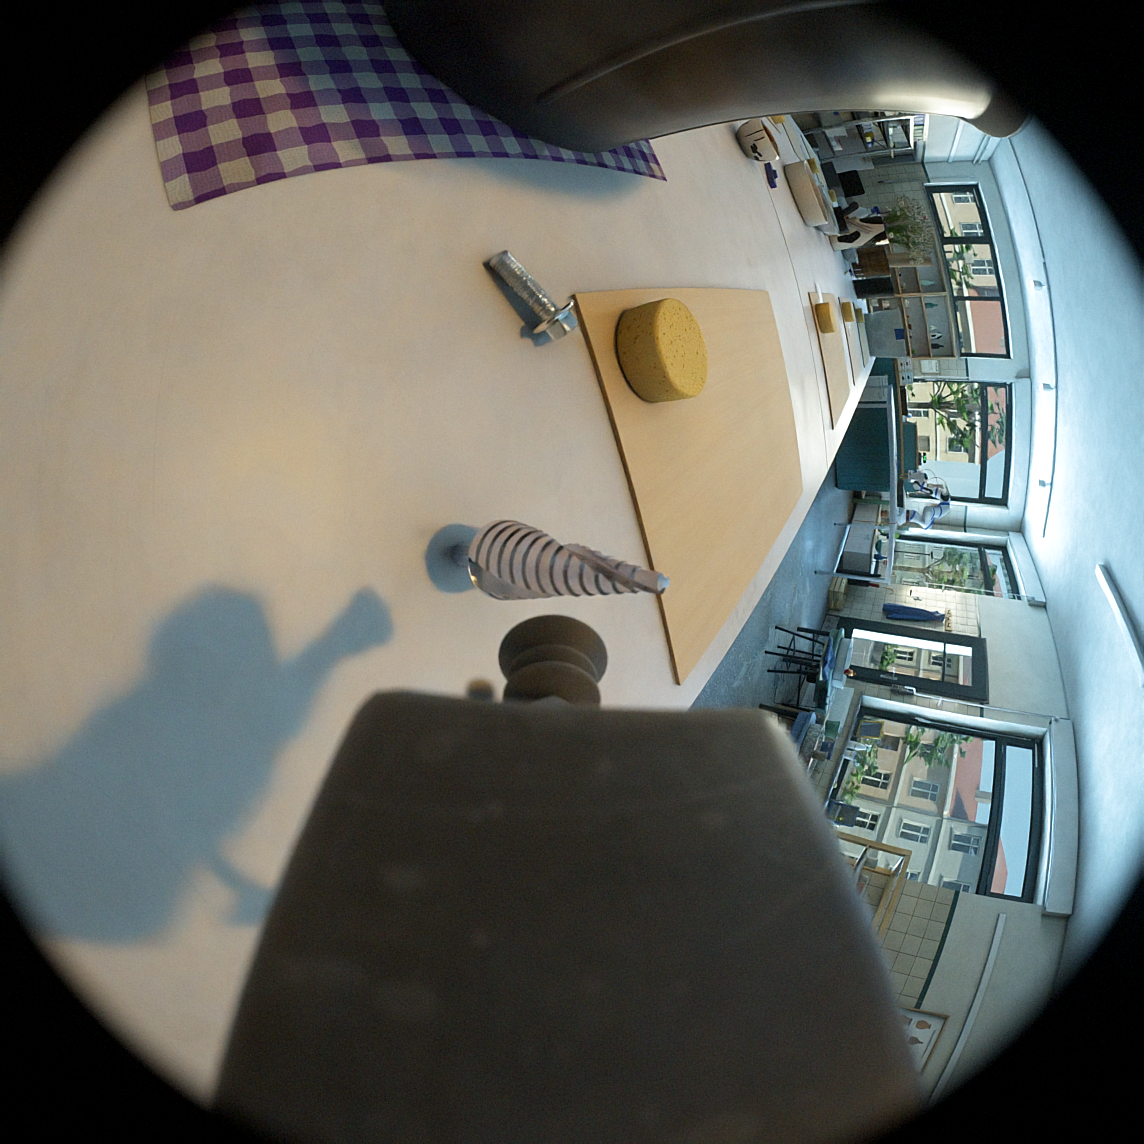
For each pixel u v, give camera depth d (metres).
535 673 0.079
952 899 1.567
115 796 0.076
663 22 0.066
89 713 0.073
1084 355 1.612
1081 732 1.660
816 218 0.642
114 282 0.060
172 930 0.079
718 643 0.382
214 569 0.108
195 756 0.102
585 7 0.064
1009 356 3.476
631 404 0.245
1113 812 0.827
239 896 0.106
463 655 0.185
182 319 0.084
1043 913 0.937
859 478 4.428
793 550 3.272
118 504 0.081
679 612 0.311
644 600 0.282
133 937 0.063
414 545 0.163
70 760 0.064
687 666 0.332
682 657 0.323
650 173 0.245
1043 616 3.048
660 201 0.258
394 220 0.129
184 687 0.100
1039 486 3.134
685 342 0.229
